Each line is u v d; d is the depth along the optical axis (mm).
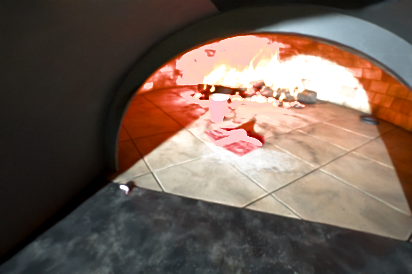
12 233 329
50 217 392
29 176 324
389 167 632
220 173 558
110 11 172
